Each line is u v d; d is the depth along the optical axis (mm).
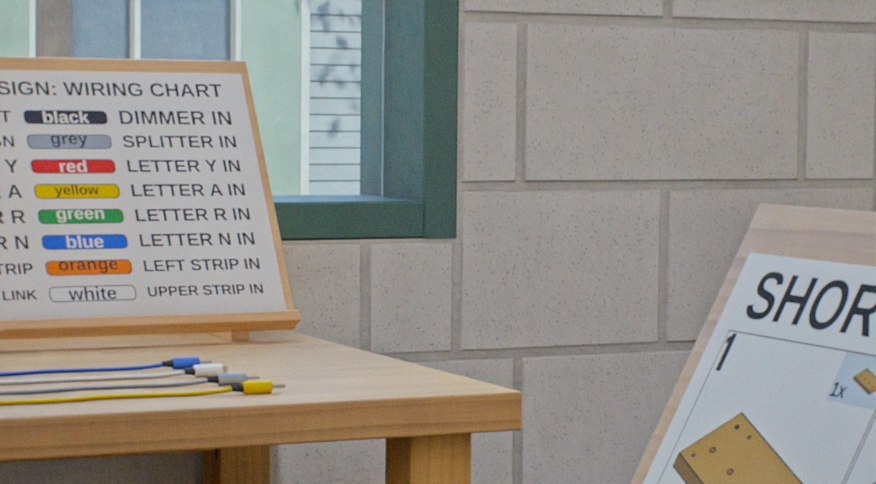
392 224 2595
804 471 714
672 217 2753
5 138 2327
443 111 2614
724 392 774
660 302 2757
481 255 2645
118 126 2385
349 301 2576
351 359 2179
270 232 2396
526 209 2667
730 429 760
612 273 2723
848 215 763
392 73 2687
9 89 2356
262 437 1842
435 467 1955
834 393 720
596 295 2715
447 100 2615
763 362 763
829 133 2846
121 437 1790
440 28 2606
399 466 1969
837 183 2859
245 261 2367
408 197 2649
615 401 2734
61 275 2277
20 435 1755
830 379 726
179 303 2313
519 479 2686
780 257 785
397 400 1892
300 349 2266
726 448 757
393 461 1981
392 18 2684
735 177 2789
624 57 2713
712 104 2769
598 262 2714
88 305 2273
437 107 2610
